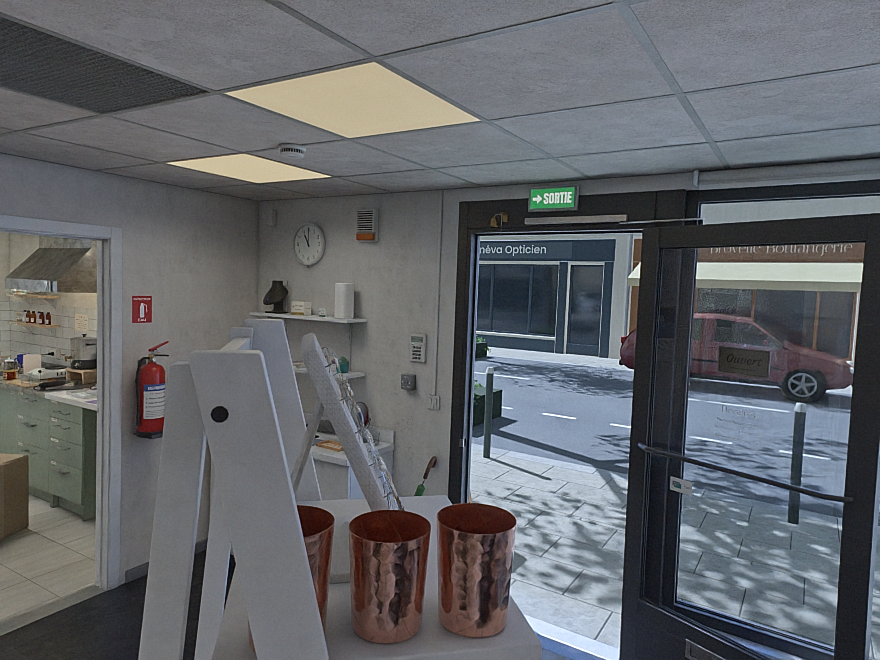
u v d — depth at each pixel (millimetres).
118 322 3406
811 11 1177
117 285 3387
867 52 1365
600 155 2424
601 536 4460
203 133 2310
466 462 3435
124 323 3447
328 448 3460
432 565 725
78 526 4338
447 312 3407
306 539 530
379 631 563
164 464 492
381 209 3632
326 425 3804
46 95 1932
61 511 4601
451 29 1295
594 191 2929
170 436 491
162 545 496
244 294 4149
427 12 1220
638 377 2771
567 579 3779
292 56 1484
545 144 2270
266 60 1519
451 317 3394
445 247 3398
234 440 482
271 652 501
